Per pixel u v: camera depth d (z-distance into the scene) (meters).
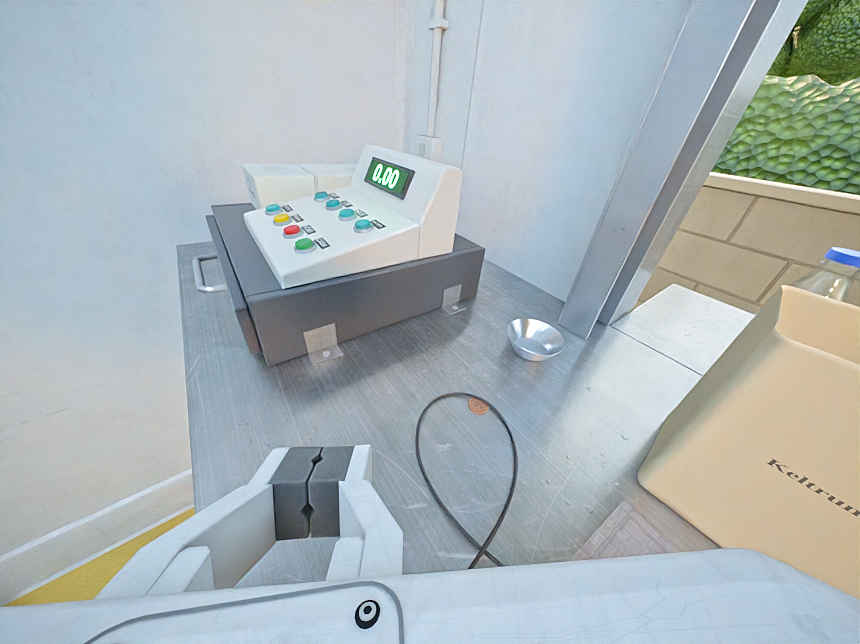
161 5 0.493
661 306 0.602
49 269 0.563
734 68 0.326
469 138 0.664
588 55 0.439
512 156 0.589
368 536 0.060
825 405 0.177
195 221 0.662
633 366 0.434
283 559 0.214
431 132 0.735
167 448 0.889
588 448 0.314
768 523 0.217
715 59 0.284
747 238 1.315
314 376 0.360
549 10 0.464
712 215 1.386
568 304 0.483
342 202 0.489
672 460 0.254
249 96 0.614
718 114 0.345
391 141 0.843
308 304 0.353
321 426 0.305
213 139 0.613
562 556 0.232
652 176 0.348
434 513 0.248
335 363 0.381
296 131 0.694
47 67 0.458
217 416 0.303
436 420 0.324
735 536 0.236
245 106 0.618
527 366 0.412
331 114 0.720
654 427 0.345
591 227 0.503
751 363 0.198
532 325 0.460
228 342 0.394
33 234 0.530
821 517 0.194
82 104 0.494
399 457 0.285
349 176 0.569
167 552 0.056
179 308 0.727
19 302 0.561
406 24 0.715
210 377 0.343
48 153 0.497
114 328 0.668
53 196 0.523
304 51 0.632
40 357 0.617
